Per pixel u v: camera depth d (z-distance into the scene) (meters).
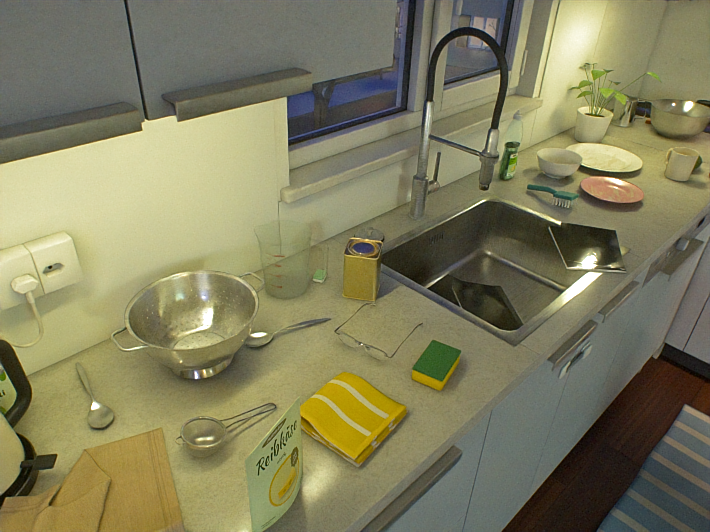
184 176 1.107
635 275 1.449
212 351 0.969
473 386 1.063
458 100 1.745
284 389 1.040
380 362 1.109
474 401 1.032
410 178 1.653
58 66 0.552
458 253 1.740
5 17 0.505
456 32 1.301
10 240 0.924
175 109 0.628
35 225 0.942
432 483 0.947
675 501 1.902
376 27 0.832
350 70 0.831
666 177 1.918
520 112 1.755
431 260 1.640
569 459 2.039
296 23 0.729
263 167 1.239
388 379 1.071
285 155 1.278
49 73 0.549
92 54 0.570
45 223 0.953
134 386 1.034
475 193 1.762
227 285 1.133
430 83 1.408
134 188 1.042
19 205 0.911
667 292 1.984
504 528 1.806
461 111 1.822
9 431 0.829
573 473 1.990
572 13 1.923
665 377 2.412
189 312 1.143
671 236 1.575
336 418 0.958
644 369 2.449
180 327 1.128
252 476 0.742
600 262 1.433
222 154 1.148
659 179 1.902
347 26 0.792
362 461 0.909
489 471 1.296
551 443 1.657
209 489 0.862
